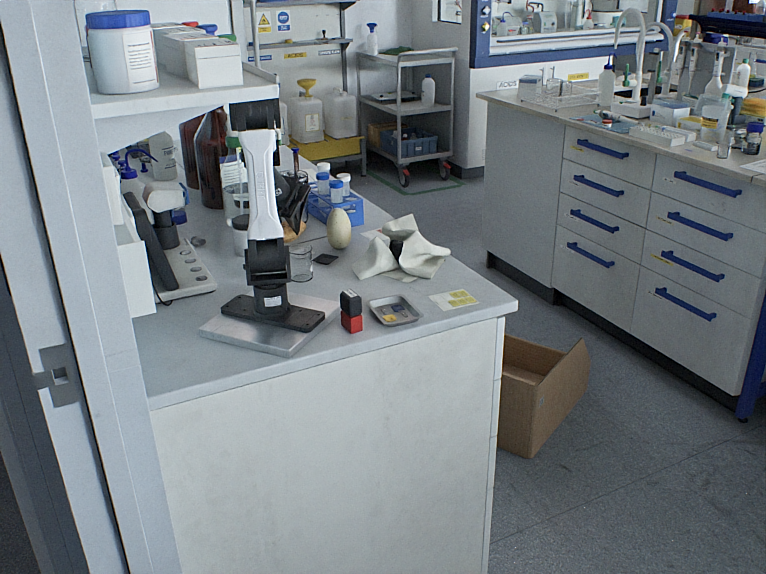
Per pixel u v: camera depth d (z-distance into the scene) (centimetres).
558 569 192.3
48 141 83.2
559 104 303.0
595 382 274.3
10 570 194.3
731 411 255.2
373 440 139.5
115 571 112.8
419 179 514.0
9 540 204.6
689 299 253.1
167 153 217.4
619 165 270.7
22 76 79.3
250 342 126.3
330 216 164.1
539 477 226.2
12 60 78.3
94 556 109.9
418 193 485.1
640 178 262.4
